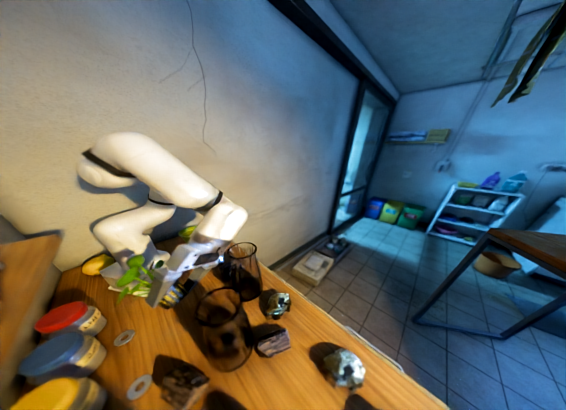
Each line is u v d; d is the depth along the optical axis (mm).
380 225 2356
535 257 508
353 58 998
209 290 440
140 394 252
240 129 729
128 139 244
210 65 564
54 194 431
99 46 395
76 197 461
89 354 266
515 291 1276
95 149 246
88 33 378
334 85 1074
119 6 394
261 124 795
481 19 883
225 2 529
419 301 1161
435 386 738
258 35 636
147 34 440
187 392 234
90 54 391
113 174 275
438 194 2118
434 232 2105
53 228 452
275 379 274
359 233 2104
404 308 1105
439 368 801
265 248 1220
